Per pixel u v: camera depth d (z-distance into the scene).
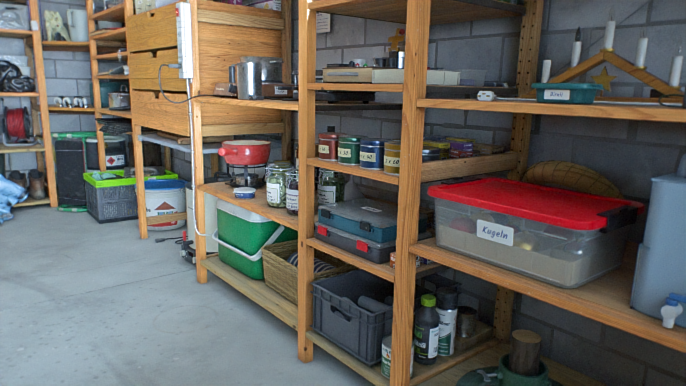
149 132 2.902
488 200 1.063
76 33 3.407
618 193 1.162
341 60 2.142
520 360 1.223
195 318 1.967
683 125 1.184
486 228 1.080
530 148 1.500
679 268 0.809
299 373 1.606
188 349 1.736
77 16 3.381
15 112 3.626
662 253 0.825
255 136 2.803
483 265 1.088
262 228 2.011
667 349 1.269
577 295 0.938
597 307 0.887
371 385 1.550
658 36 1.203
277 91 2.041
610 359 1.385
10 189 3.415
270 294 1.927
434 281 1.710
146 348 1.737
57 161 3.524
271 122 2.442
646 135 1.249
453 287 1.602
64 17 3.941
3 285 2.242
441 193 1.144
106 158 3.737
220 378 1.569
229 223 2.146
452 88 1.265
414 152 1.171
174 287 2.262
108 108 3.506
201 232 2.265
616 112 0.809
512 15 1.452
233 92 1.974
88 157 3.740
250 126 2.339
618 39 1.273
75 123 4.123
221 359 1.678
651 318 0.849
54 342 1.763
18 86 3.407
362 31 2.016
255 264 2.038
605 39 1.177
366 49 2.010
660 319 0.841
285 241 2.096
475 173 1.358
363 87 1.279
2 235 2.963
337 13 1.490
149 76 2.496
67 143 3.489
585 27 1.334
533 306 1.554
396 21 1.638
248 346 1.765
